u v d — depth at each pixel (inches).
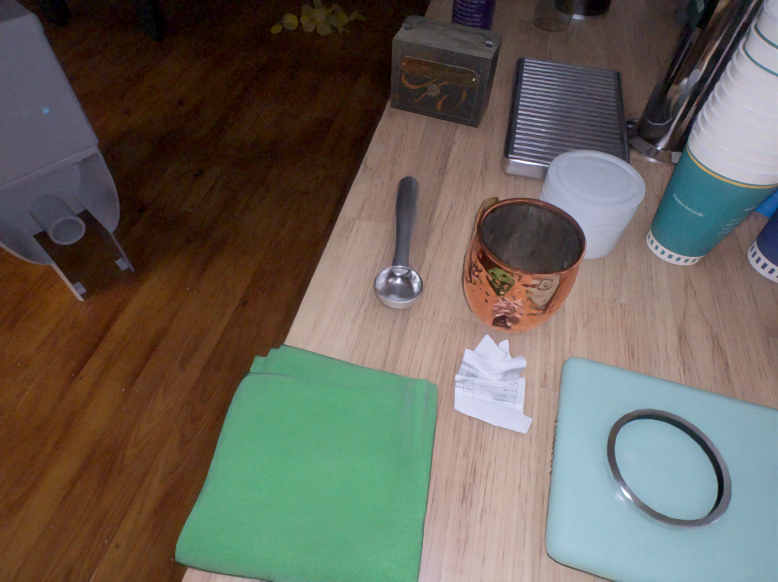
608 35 33.41
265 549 12.50
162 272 65.83
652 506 13.38
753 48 14.58
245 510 13.19
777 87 14.26
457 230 21.38
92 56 100.14
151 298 63.12
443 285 19.45
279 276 66.06
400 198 21.16
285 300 63.62
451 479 14.81
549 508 13.65
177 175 78.16
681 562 12.56
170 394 55.04
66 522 46.65
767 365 17.64
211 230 70.92
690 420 14.97
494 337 18.01
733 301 19.42
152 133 84.77
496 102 27.80
